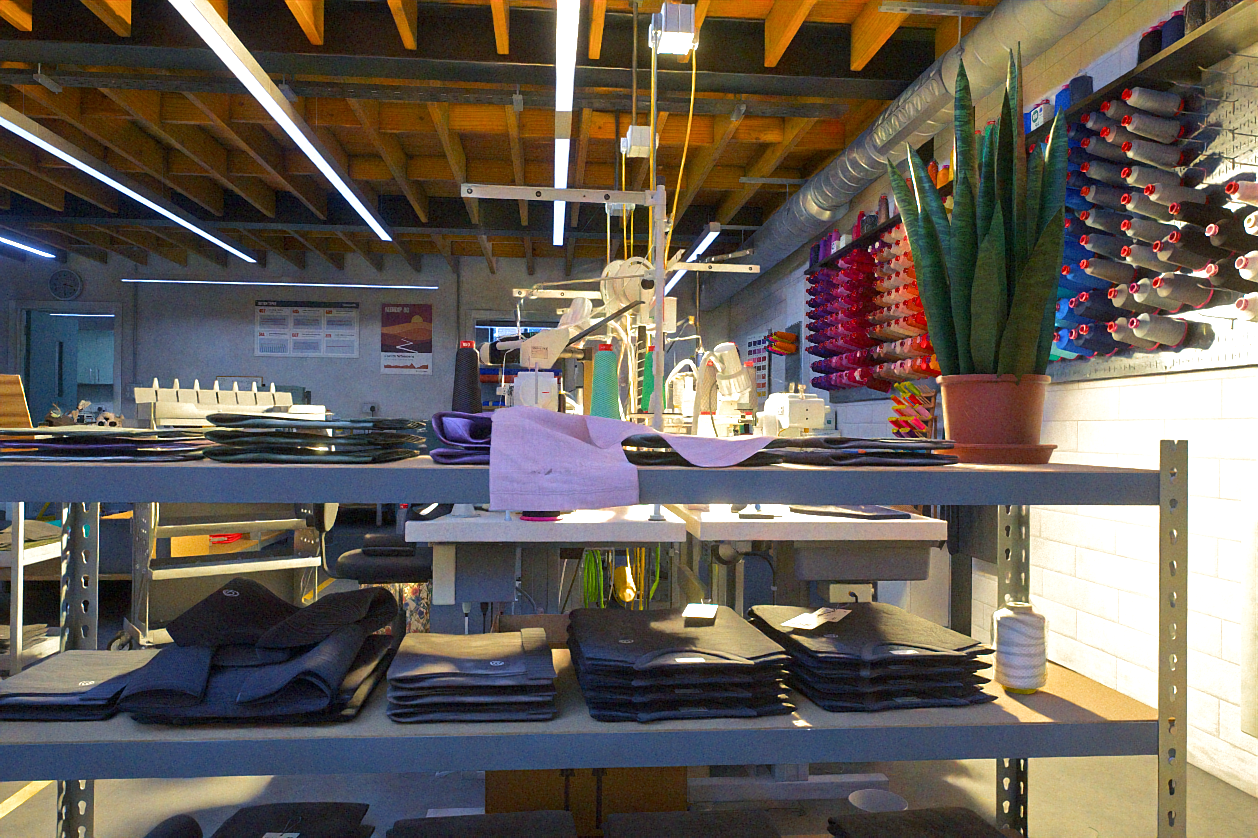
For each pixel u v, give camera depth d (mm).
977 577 3876
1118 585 2916
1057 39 2923
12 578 2890
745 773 2475
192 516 3808
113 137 5003
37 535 3094
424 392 9014
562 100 3545
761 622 1329
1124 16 2918
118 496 994
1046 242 1144
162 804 2234
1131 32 2883
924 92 3579
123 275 8083
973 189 1481
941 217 1471
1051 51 3346
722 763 1052
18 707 1066
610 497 1025
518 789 1541
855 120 4907
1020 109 1360
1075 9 2709
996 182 1352
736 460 1099
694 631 1246
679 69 3784
